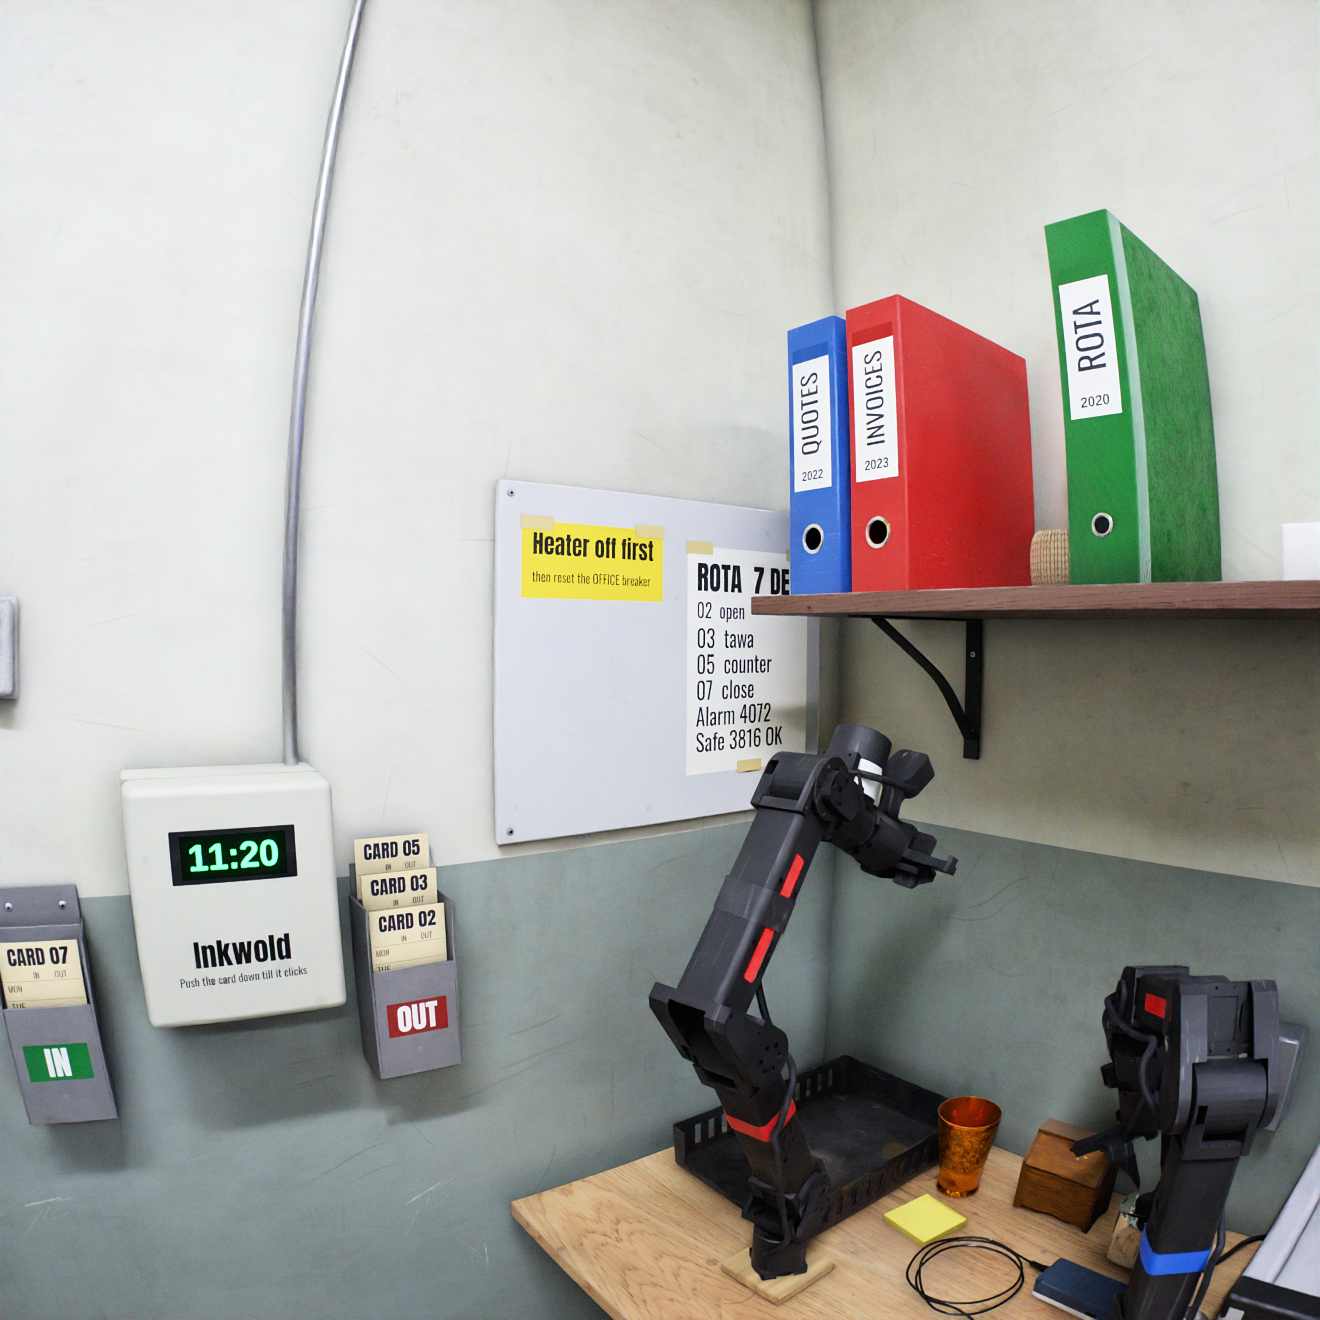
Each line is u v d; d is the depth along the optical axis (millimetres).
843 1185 986
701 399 1159
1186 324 786
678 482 1139
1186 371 775
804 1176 798
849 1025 1298
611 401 1074
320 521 865
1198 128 788
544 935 1033
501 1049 997
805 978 1307
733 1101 744
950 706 1103
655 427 1115
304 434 849
